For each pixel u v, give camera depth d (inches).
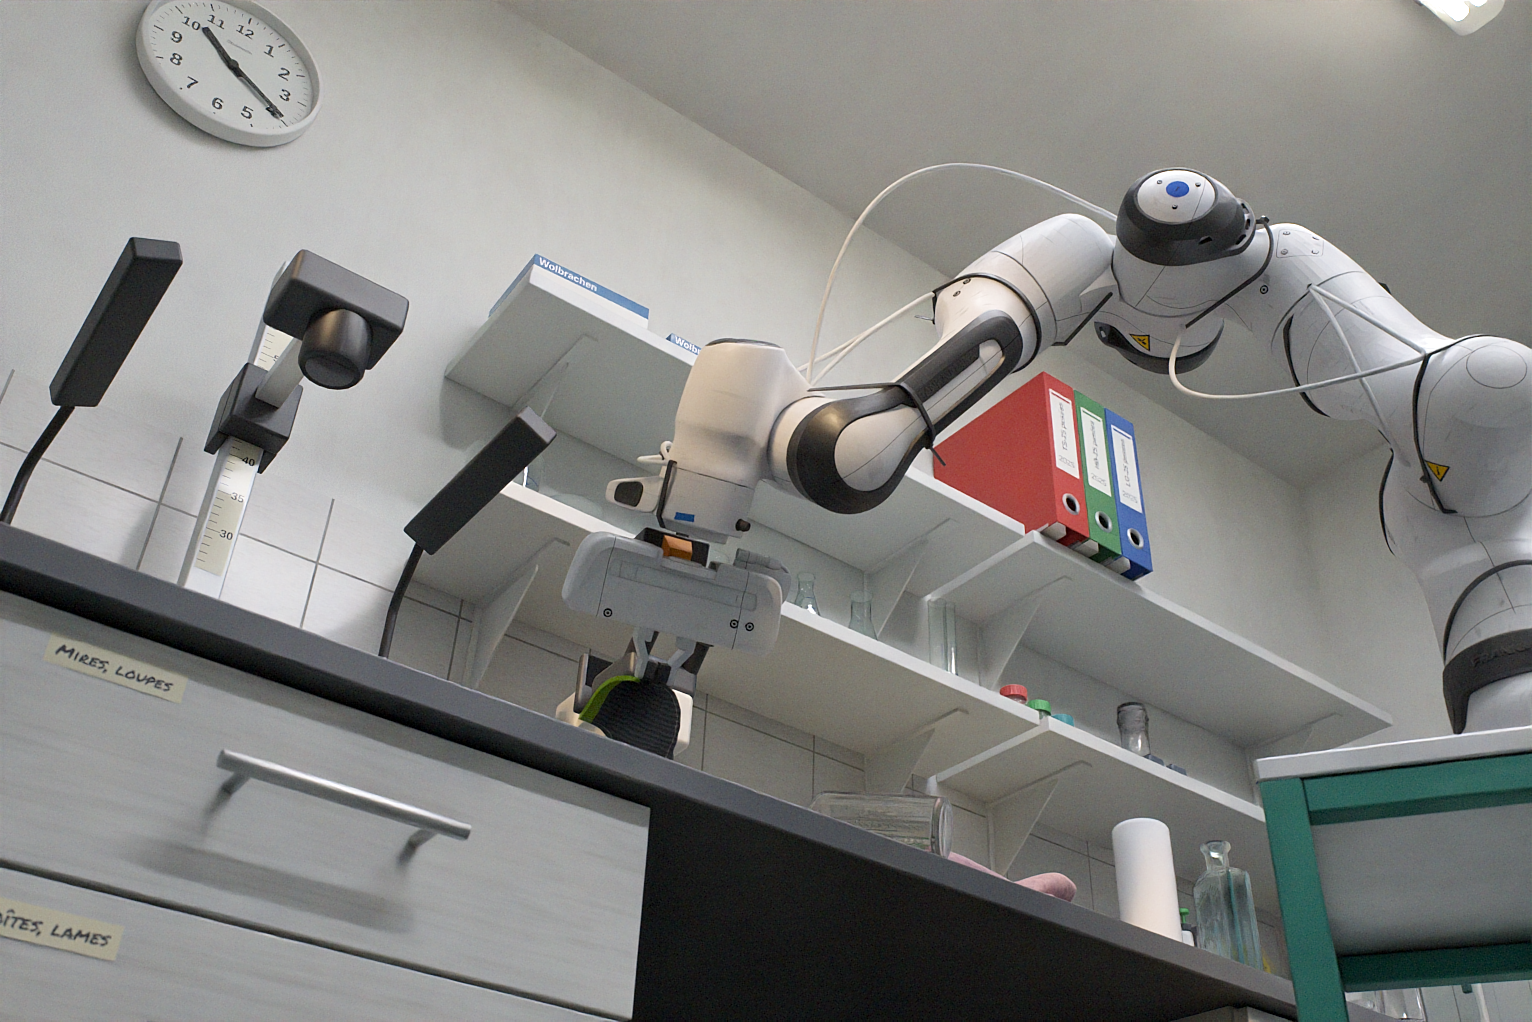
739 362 51.26
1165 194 52.31
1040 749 88.25
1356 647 130.16
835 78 105.02
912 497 90.51
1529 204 111.86
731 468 51.41
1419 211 112.89
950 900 49.76
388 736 39.70
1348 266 51.98
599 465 87.34
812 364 53.51
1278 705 110.11
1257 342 125.62
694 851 47.20
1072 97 105.51
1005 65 103.50
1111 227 115.57
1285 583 132.36
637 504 52.58
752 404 51.36
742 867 48.14
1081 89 104.91
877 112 107.33
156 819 34.98
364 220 84.72
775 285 105.89
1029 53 102.59
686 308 98.69
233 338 75.64
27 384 67.66
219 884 35.19
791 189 112.61
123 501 67.96
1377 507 134.02
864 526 93.27
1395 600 128.70
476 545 72.68
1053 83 104.58
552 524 70.90
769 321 103.57
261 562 70.87
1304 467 139.46
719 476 51.20
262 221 80.18
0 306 68.58
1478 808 36.20
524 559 73.54
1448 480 46.53
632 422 85.62
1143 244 52.63
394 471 78.06
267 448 65.16
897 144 109.68
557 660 79.02
